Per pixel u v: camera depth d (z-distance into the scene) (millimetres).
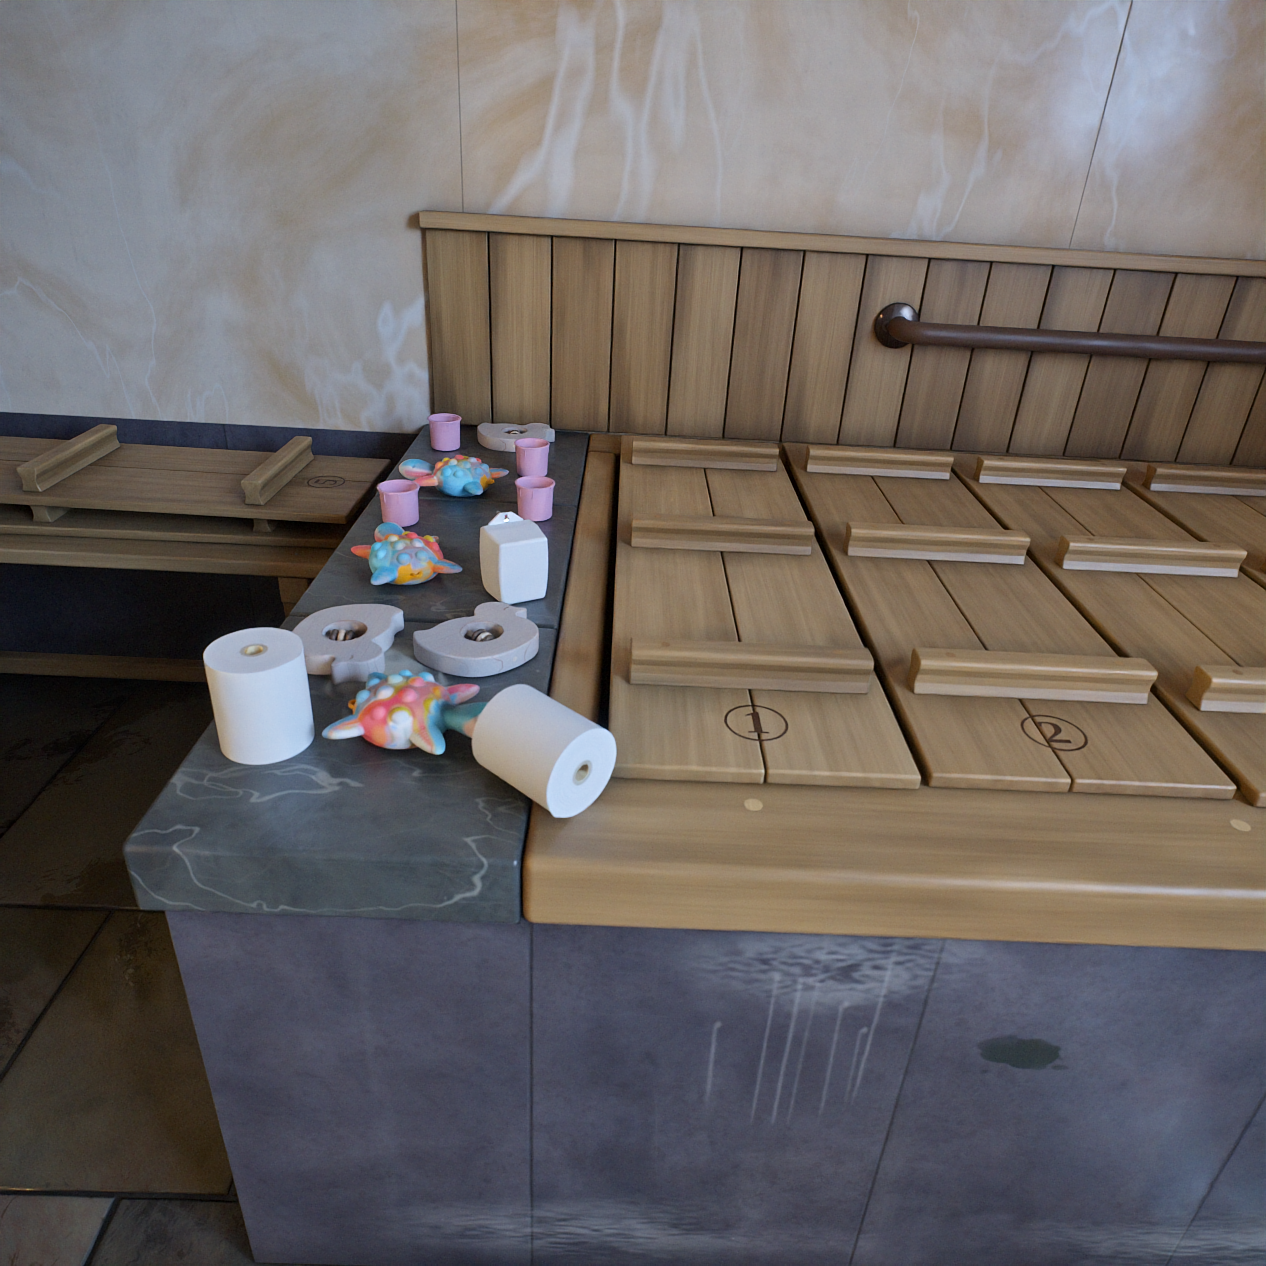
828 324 1422
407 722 708
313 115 1298
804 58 1267
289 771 695
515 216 1340
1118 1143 789
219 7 1238
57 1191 924
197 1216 908
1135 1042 728
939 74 1276
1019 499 1291
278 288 1407
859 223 1366
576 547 1096
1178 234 1374
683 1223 843
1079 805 712
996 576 1053
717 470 1330
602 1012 710
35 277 1398
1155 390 1472
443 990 698
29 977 1143
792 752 729
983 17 1245
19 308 1420
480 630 862
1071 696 820
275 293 1410
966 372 1458
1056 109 1297
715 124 1304
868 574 1038
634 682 804
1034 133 1311
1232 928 653
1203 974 692
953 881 635
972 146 1318
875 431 1503
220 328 1434
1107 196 1349
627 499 1205
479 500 1215
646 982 694
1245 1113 770
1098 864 654
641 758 711
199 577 1636
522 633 860
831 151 1321
